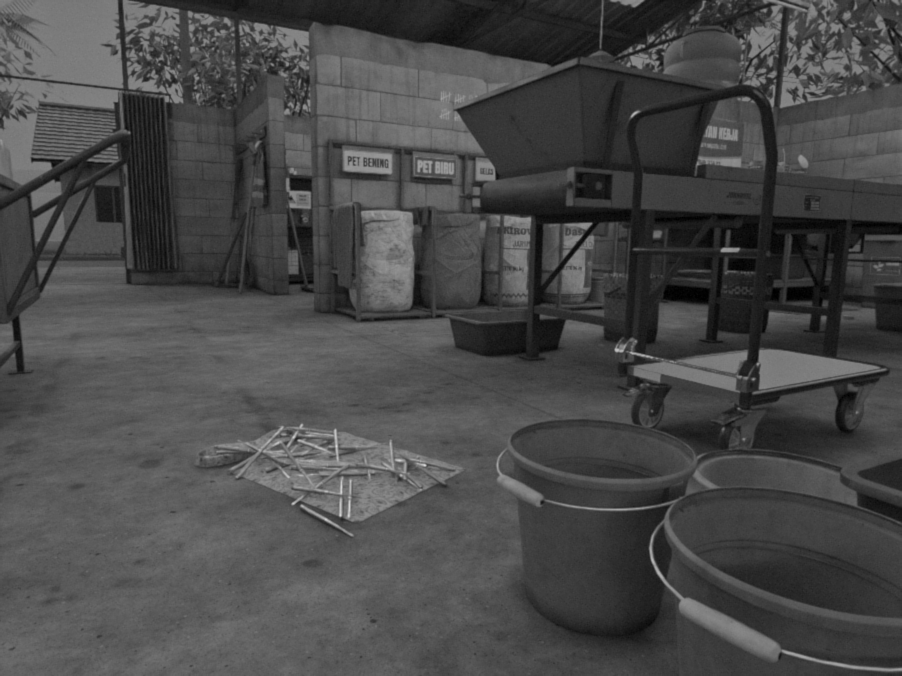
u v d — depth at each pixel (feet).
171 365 8.526
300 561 3.396
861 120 19.321
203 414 6.189
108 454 5.016
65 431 5.589
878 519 2.263
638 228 5.604
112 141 5.810
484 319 10.651
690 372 5.548
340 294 15.026
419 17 25.576
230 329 11.956
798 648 1.728
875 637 1.651
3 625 2.803
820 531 2.394
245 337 11.020
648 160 7.292
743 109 20.841
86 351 9.466
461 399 6.923
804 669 1.735
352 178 14.752
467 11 25.266
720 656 1.917
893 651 1.662
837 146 20.013
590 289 16.990
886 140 18.732
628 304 5.720
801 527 2.430
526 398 7.009
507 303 15.552
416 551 3.524
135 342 10.334
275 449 5.193
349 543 3.605
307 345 10.286
